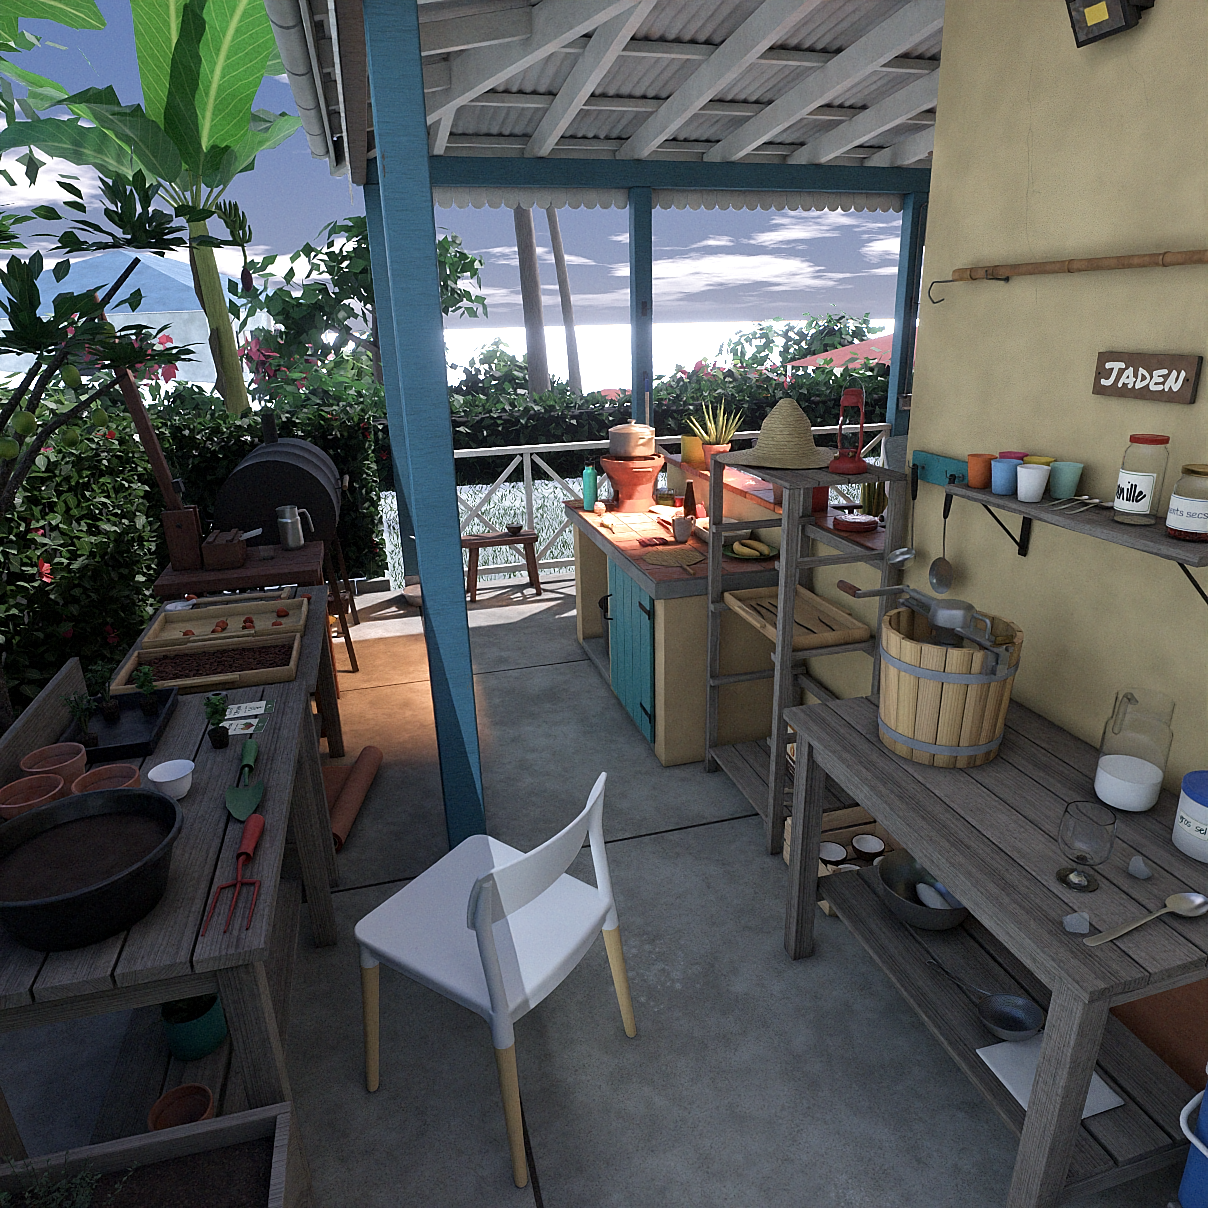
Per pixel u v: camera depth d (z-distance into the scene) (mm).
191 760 1850
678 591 3121
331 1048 2091
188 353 2331
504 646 4665
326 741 3651
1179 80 1539
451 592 2310
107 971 1240
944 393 2307
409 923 1869
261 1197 1217
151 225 1957
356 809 3034
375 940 1809
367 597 5562
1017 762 1867
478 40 3261
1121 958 1292
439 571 2282
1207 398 1567
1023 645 2121
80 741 1858
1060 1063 1347
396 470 5256
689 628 3196
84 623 3762
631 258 5287
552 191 5081
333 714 3448
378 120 1902
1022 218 1958
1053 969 1303
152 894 1348
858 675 2922
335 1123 1890
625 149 5186
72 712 1859
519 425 9404
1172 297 1612
